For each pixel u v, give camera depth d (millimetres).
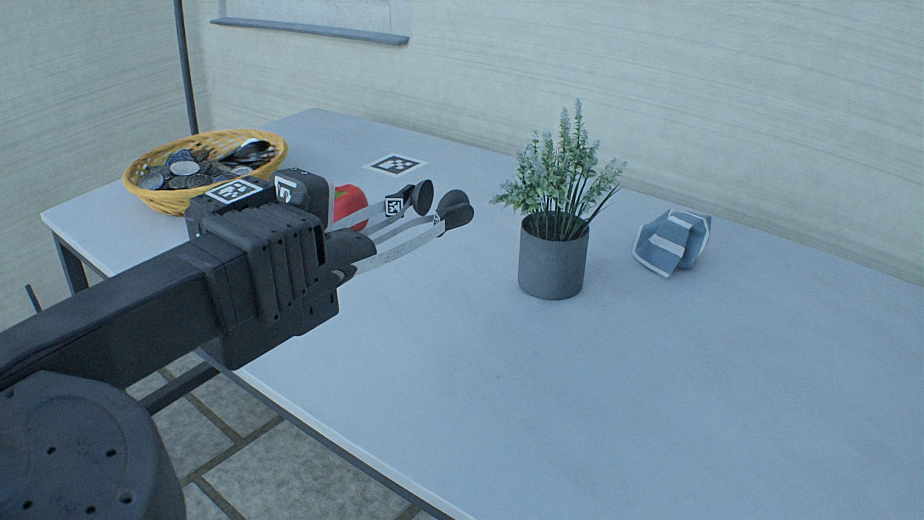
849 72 903
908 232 933
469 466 587
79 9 1682
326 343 749
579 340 754
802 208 1058
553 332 769
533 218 825
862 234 995
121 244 963
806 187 1038
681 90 1126
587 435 620
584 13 1187
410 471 581
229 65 2056
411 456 598
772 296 832
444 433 625
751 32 991
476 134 1494
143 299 307
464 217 639
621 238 975
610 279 872
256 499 1414
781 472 561
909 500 508
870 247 993
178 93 2090
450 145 1325
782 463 571
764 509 524
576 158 805
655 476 569
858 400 640
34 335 286
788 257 927
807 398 650
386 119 1669
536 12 1254
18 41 1560
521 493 558
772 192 1087
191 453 1528
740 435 609
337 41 1669
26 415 238
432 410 653
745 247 953
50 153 1778
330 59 1715
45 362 274
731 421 628
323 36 1701
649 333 764
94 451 227
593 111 1269
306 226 390
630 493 553
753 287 853
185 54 1185
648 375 697
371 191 1124
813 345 734
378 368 711
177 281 324
